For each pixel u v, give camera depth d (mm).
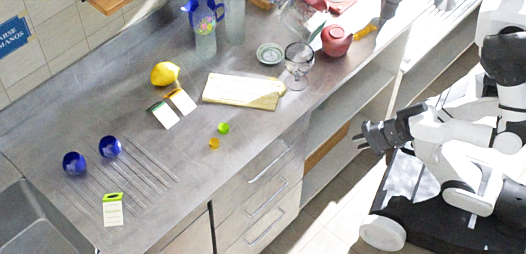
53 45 1949
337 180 2978
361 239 2801
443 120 2348
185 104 2060
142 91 2106
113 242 1782
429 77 3211
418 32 2774
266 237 2565
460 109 2227
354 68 2186
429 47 2764
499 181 2594
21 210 1987
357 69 2203
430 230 2643
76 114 2044
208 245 2140
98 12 2014
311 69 2179
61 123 2022
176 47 2226
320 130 2540
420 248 2781
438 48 3331
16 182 1897
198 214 1938
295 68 2019
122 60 2185
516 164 3052
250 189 2136
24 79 1940
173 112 2038
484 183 2784
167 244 1896
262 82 2127
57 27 1919
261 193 2236
